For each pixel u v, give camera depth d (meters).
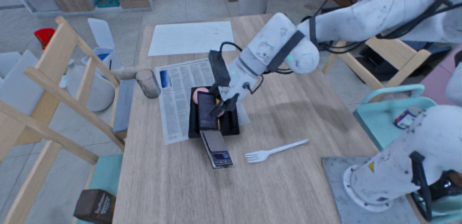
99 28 1.816
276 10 2.845
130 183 0.558
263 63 0.465
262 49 0.446
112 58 1.899
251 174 0.576
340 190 0.535
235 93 0.503
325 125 0.685
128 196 0.536
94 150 1.445
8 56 1.707
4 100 1.456
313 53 0.445
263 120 0.697
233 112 0.664
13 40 2.318
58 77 0.780
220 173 0.577
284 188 0.551
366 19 0.417
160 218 0.503
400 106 0.827
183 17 2.702
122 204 0.524
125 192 0.543
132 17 2.694
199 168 0.587
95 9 2.669
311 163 0.597
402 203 0.516
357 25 0.433
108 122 1.602
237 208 0.518
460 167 0.307
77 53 2.177
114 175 0.861
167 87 0.797
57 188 1.278
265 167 0.589
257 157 0.602
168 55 0.931
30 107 1.650
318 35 0.524
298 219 0.502
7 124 0.604
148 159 0.604
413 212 0.503
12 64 1.766
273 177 0.570
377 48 0.909
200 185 0.555
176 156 0.610
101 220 0.680
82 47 1.007
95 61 1.065
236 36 1.036
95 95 1.549
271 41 0.434
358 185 0.501
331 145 0.636
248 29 1.081
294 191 0.546
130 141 0.642
